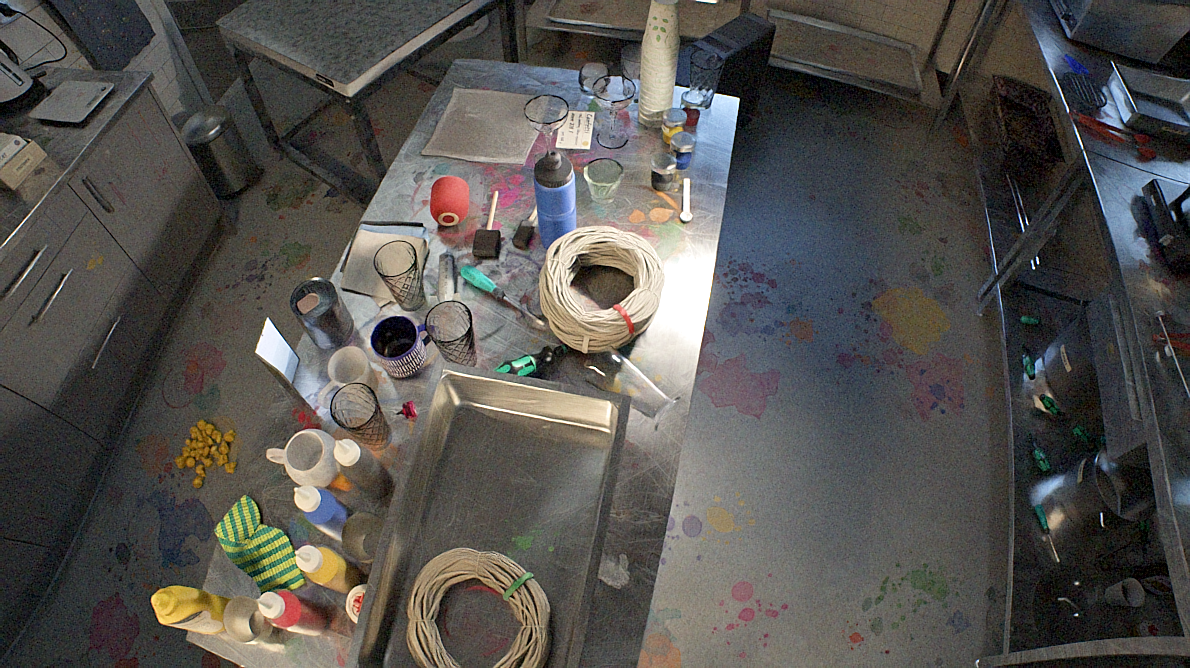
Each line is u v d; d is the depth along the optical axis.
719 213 1.357
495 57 3.007
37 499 1.565
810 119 2.831
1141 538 1.647
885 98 2.952
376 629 0.879
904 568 1.852
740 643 1.751
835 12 2.869
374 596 0.869
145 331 1.991
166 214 1.984
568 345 1.182
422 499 1.025
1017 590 1.609
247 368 2.151
